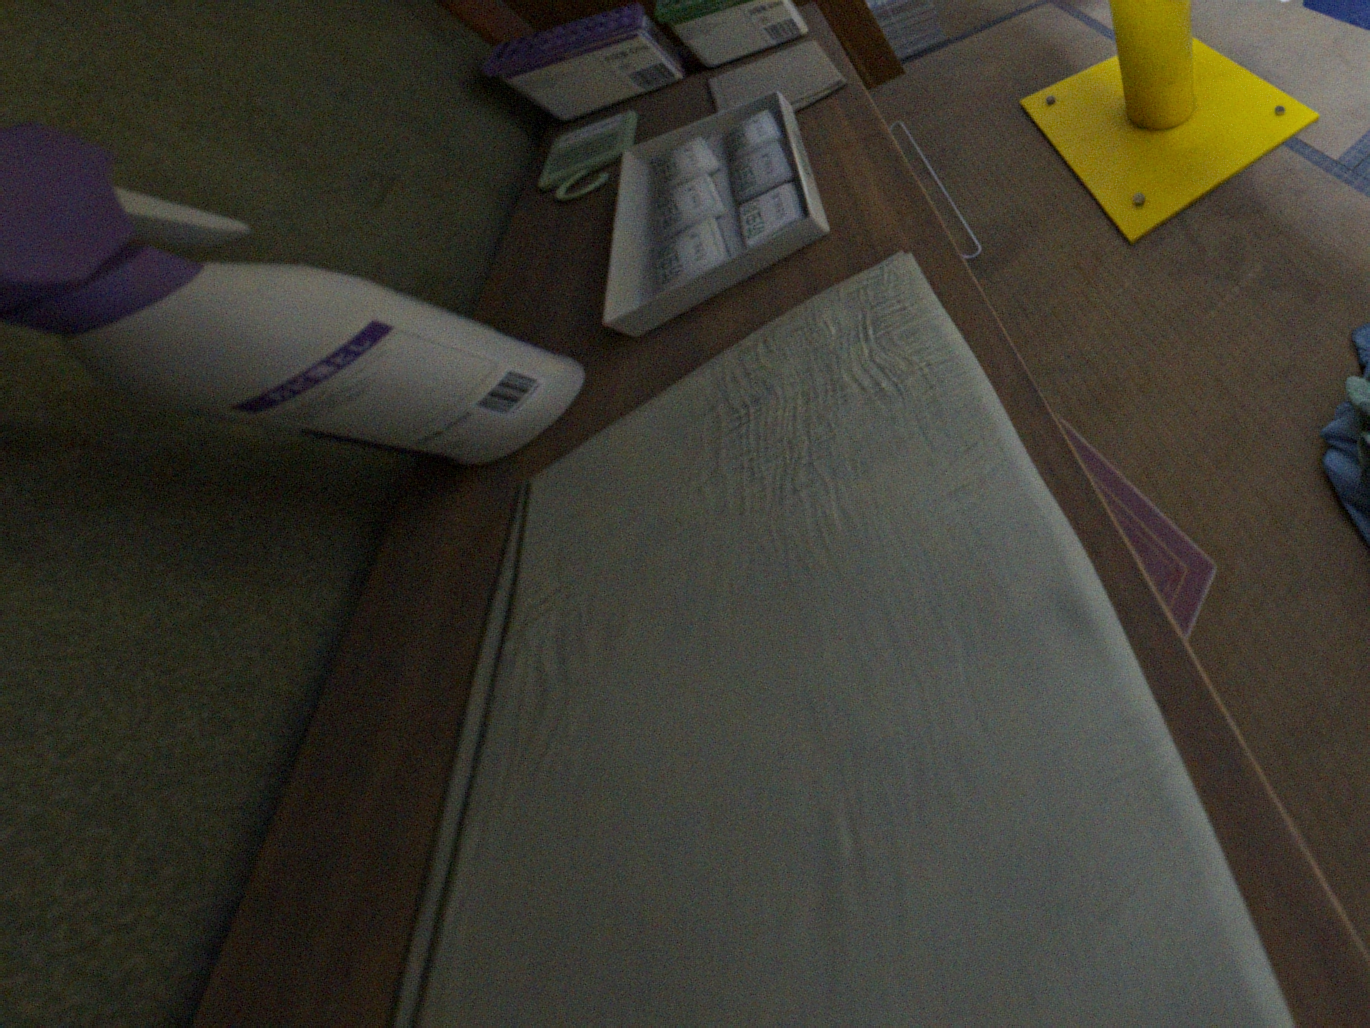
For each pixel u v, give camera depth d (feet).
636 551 0.841
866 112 1.840
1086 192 2.328
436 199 1.431
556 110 1.927
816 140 1.732
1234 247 2.011
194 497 0.779
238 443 0.849
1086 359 1.709
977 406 0.973
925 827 0.598
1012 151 2.611
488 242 1.504
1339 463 1.322
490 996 0.540
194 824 0.639
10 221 0.595
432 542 0.890
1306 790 0.988
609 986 0.537
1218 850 0.568
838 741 0.657
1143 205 2.183
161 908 0.595
